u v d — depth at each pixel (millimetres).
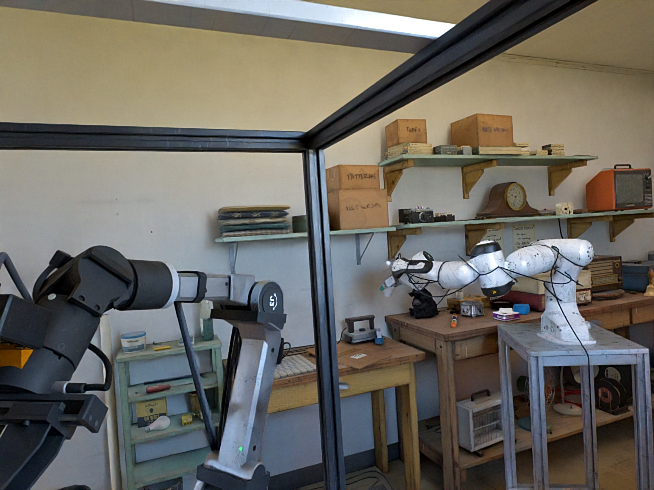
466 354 2061
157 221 2065
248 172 2223
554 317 1685
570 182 3059
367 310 2476
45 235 1897
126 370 1988
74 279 411
